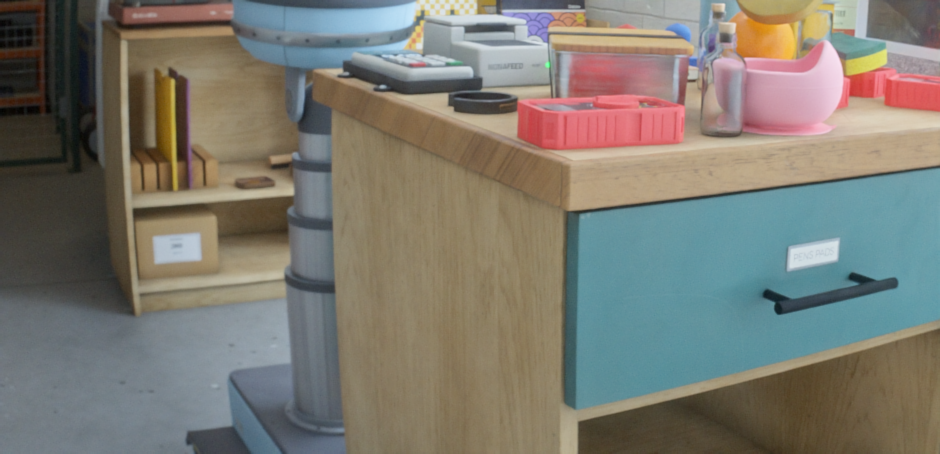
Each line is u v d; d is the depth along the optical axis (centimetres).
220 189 303.1
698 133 104.4
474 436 106.8
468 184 103.7
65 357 243.3
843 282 109.6
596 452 147.4
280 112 350.1
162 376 244.8
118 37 272.2
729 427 157.9
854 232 109.5
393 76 120.1
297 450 169.6
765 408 151.6
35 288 288.4
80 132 495.0
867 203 110.1
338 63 169.7
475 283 103.8
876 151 108.9
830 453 142.0
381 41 171.6
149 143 321.7
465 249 105.0
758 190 101.4
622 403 97.7
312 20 164.1
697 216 96.9
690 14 351.7
